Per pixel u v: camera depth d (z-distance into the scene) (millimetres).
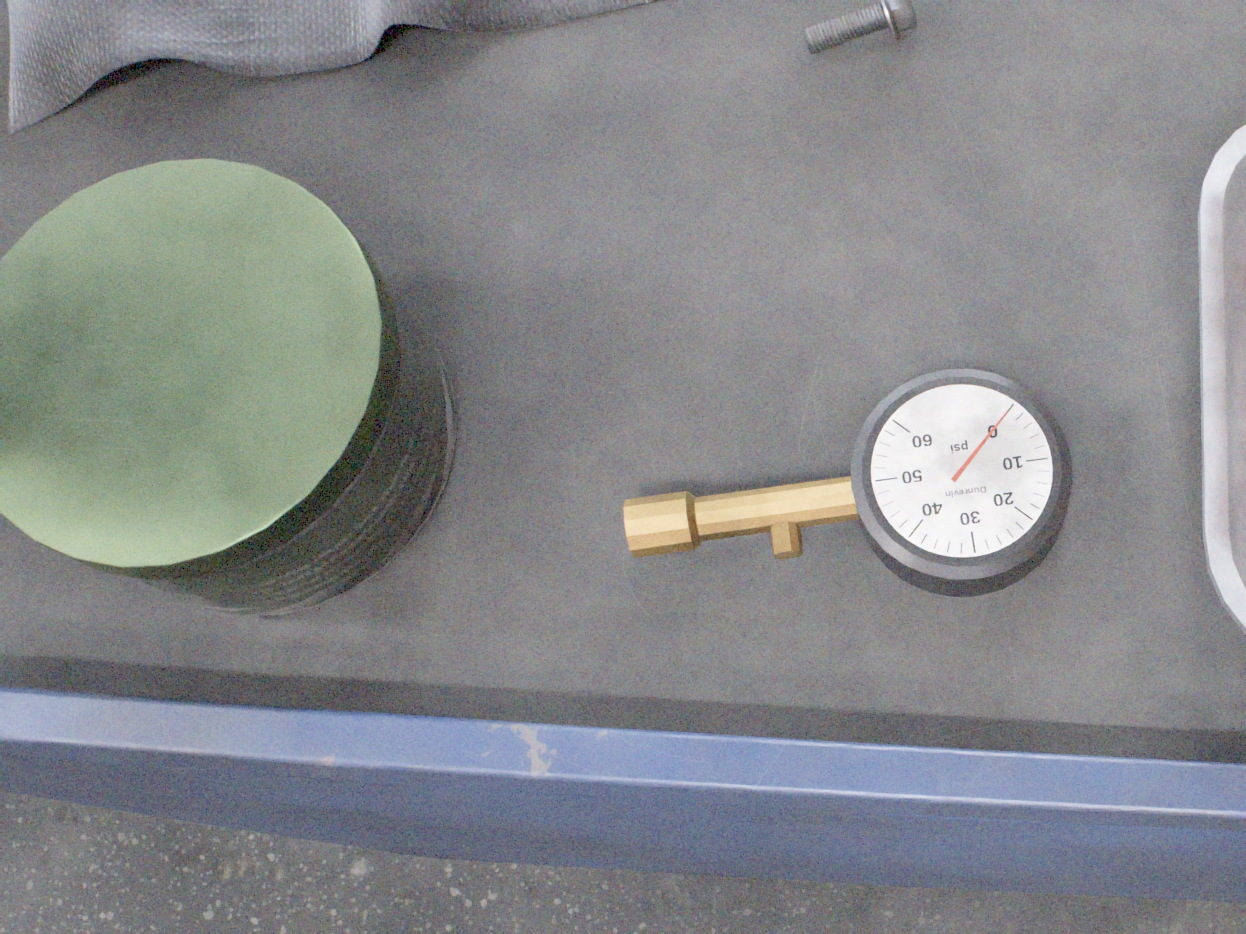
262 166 410
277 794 467
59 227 335
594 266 410
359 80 419
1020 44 438
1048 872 724
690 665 385
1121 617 397
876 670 388
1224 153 395
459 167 414
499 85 422
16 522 317
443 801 449
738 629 388
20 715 344
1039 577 398
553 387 401
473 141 417
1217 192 391
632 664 384
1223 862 563
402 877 1195
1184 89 438
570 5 429
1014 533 375
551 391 400
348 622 381
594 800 407
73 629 374
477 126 418
